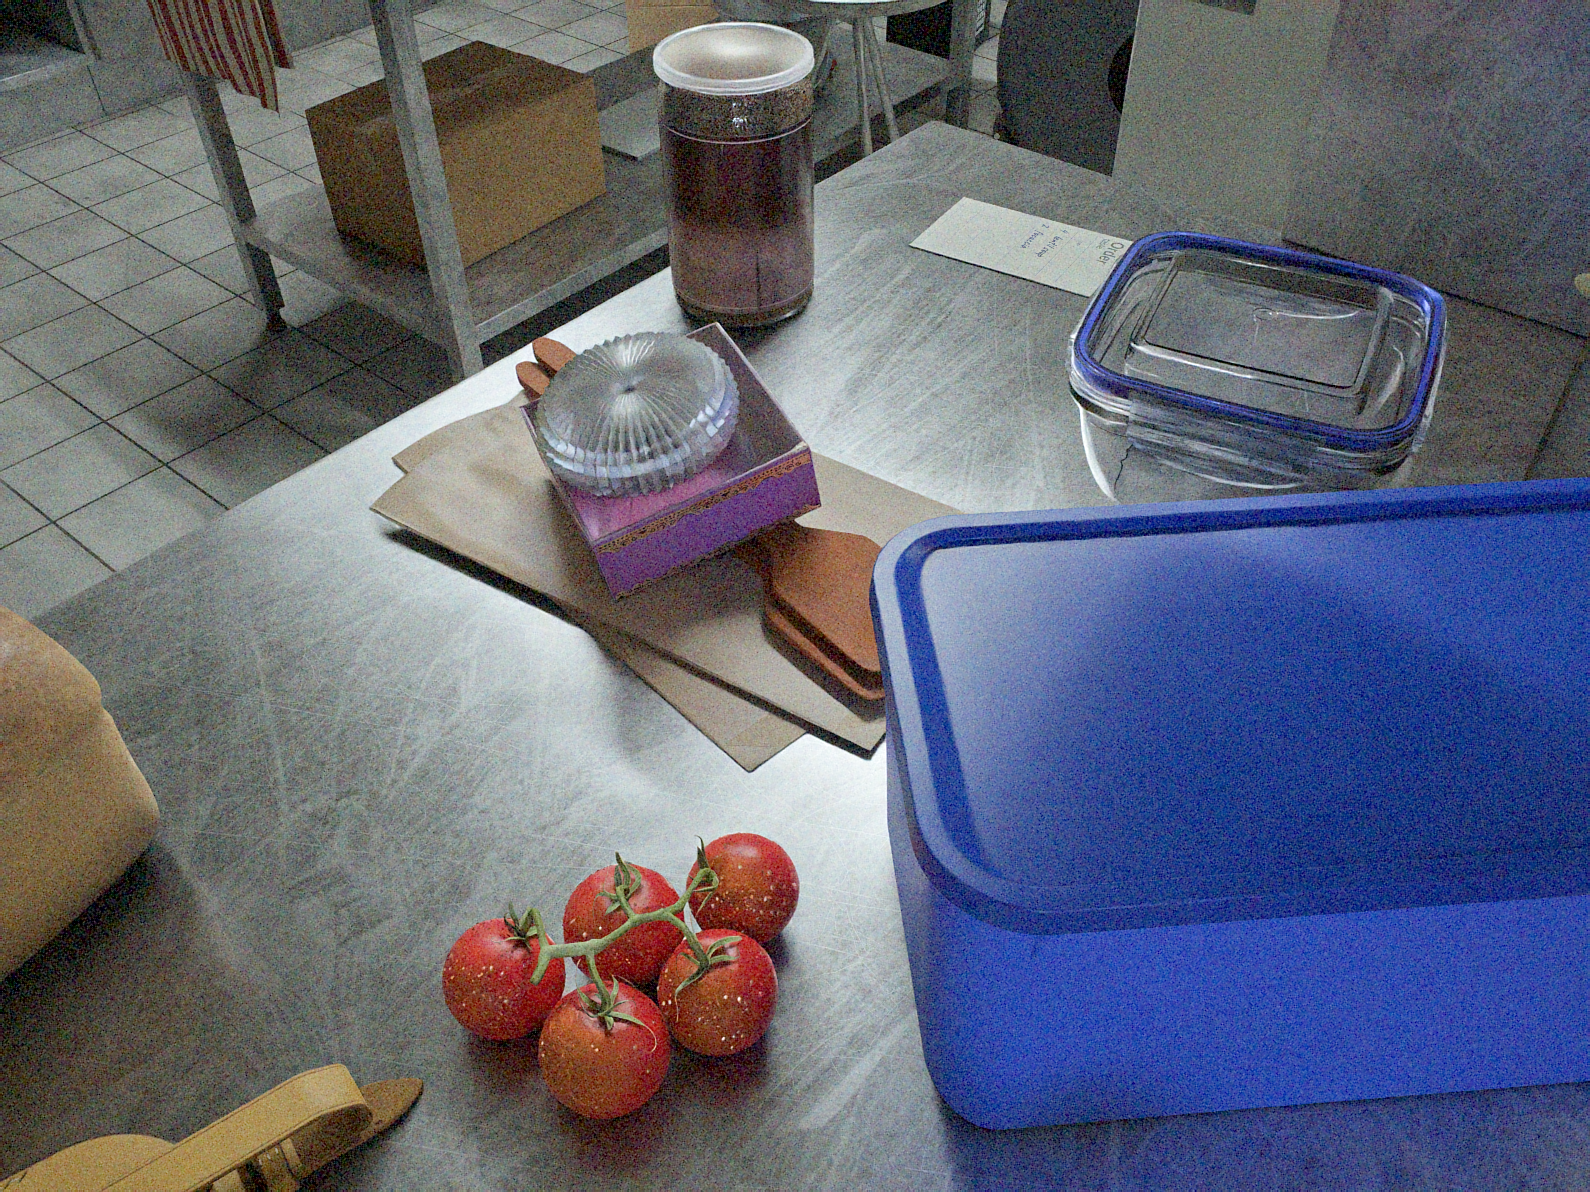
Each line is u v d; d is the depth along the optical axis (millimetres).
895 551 409
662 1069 405
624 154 2635
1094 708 367
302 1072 428
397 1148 410
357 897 477
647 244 2406
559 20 3833
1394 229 780
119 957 460
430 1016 442
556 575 593
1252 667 378
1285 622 392
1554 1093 421
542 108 2307
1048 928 317
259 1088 425
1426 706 367
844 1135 412
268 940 464
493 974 414
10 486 2249
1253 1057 387
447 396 709
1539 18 676
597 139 2443
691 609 577
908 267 807
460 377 2201
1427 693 370
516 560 600
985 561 412
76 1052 434
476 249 2315
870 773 517
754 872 440
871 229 843
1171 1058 383
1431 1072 405
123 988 451
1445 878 320
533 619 582
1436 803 342
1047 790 346
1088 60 2653
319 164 2333
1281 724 362
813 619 555
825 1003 445
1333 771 350
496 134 2247
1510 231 739
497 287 2265
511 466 650
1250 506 424
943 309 771
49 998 449
